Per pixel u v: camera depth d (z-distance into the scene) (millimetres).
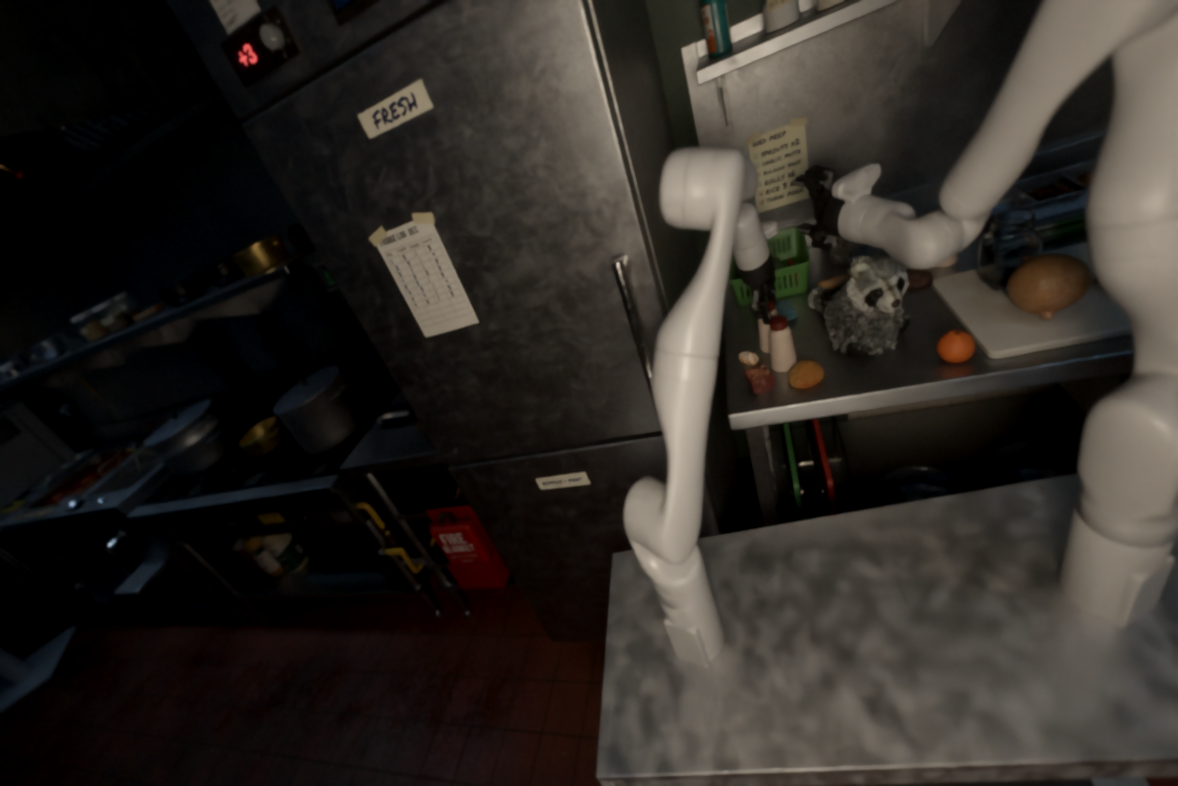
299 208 931
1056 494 807
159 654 2630
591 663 1683
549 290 910
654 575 730
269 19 755
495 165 804
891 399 934
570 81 713
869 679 708
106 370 2637
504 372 1043
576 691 1628
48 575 3311
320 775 1742
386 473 1881
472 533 1601
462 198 848
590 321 927
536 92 731
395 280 973
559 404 1058
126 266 2176
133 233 2061
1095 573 638
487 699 1725
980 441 1490
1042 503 805
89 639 3007
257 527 1928
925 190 1329
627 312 831
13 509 2630
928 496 1399
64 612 3396
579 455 1130
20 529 2497
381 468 1541
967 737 622
